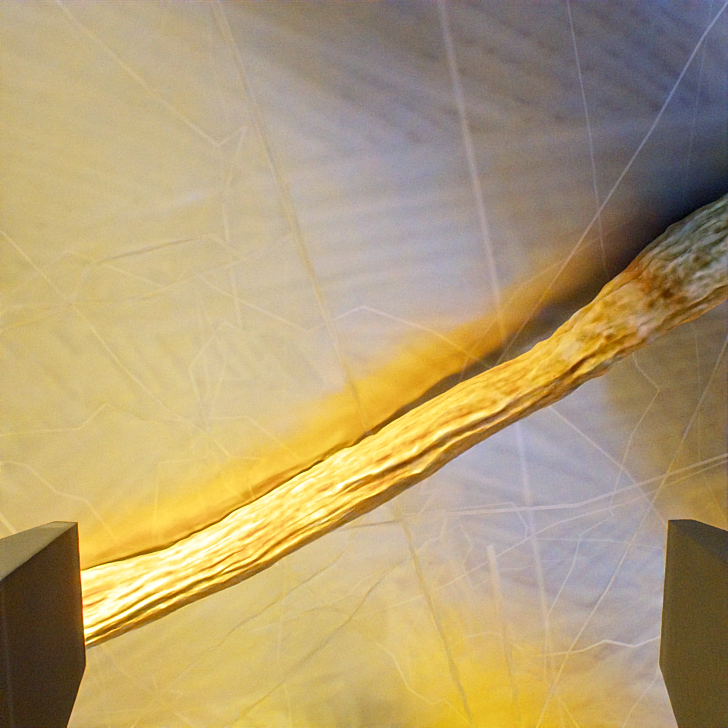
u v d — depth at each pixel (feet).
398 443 0.431
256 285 0.406
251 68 0.372
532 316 0.437
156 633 0.466
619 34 0.394
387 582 0.480
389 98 0.386
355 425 0.442
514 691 0.526
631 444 0.476
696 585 0.326
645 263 0.423
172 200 0.386
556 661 0.523
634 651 0.531
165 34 0.361
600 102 0.404
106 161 0.375
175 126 0.375
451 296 0.426
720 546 0.321
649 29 0.395
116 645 0.464
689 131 0.416
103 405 0.415
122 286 0.396
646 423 0.472
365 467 0.433
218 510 0.446
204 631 0.471
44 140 0.368
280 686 0.493
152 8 0.357
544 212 0.418
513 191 0.412
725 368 0.468
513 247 0.422
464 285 0.425
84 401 0.412
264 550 0.437
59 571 0.335
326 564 0.469
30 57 0.355
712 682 0.317
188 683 0.481
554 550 0.492
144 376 0.413
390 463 0.430
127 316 0.401
